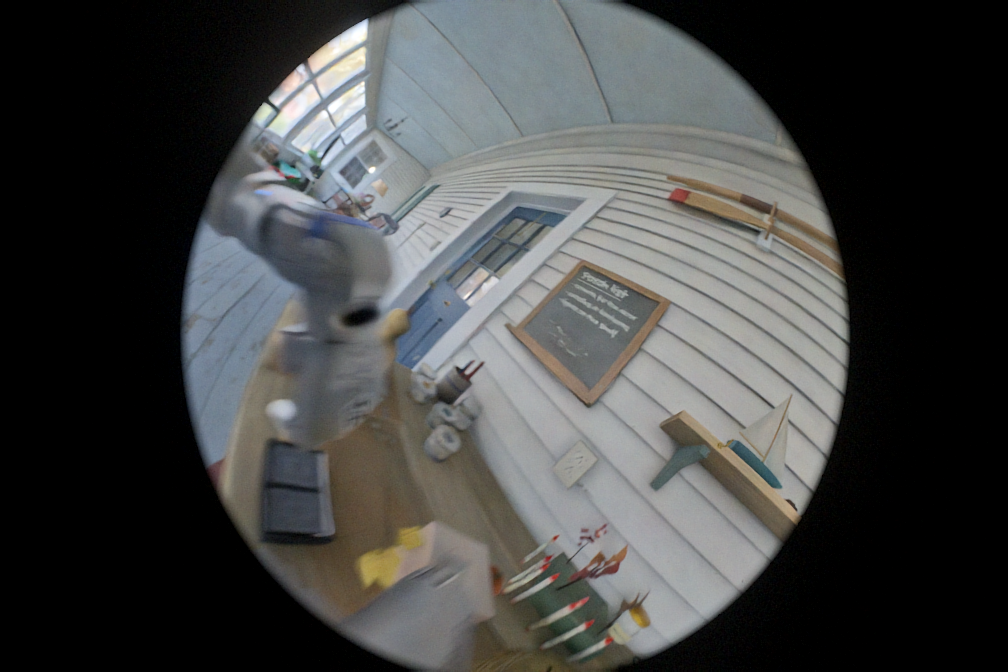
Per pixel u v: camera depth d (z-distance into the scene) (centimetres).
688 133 77.8
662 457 42.3
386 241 11.5
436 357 94.7
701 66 37.6
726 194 61.2
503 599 21.1
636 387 55.0
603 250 86.6
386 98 214.7
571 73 90.2
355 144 345.3
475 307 100.2
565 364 65.8
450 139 277.6
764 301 43.3
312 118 126.6
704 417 41.9
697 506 32.6
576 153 158.1
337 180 365.1
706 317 52.5
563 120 139.4
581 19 47.5
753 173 60.7
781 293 40.7
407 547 15.5
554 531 44.4
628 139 115.3
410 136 333.7
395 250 230.2
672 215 78.7
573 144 156.1
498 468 59.6
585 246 92.5
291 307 31.9
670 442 43.4
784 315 37.6
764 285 45.9
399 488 27.8
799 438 23.9
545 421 61.4
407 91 183.4
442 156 361.5
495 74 118.8
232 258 66.6
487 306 96.6
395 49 105.6
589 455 47.7
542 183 144.6
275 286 102.5
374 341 13.8
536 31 66.0
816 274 32.6
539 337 75.3
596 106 107.6
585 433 54.0
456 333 96.8
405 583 5.4
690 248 67.1
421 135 308.5
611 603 28.0
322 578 8.6
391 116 274.0
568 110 125.8
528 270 96.9
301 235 8.1
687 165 89.9
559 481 51.2
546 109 136.7
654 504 37.4
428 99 190.3
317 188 345.1
